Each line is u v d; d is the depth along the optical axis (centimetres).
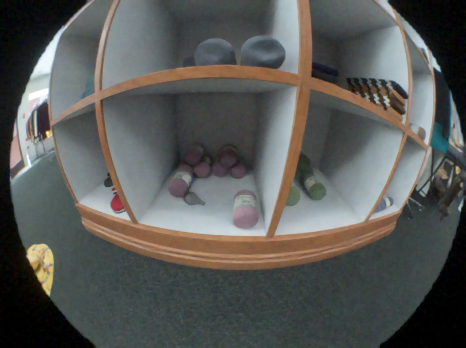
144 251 34.9
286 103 22.4
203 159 57.1
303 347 11.5
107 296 17.3
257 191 49.7
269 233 31.5
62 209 37.1
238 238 32.2
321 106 54.2
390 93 15.2
